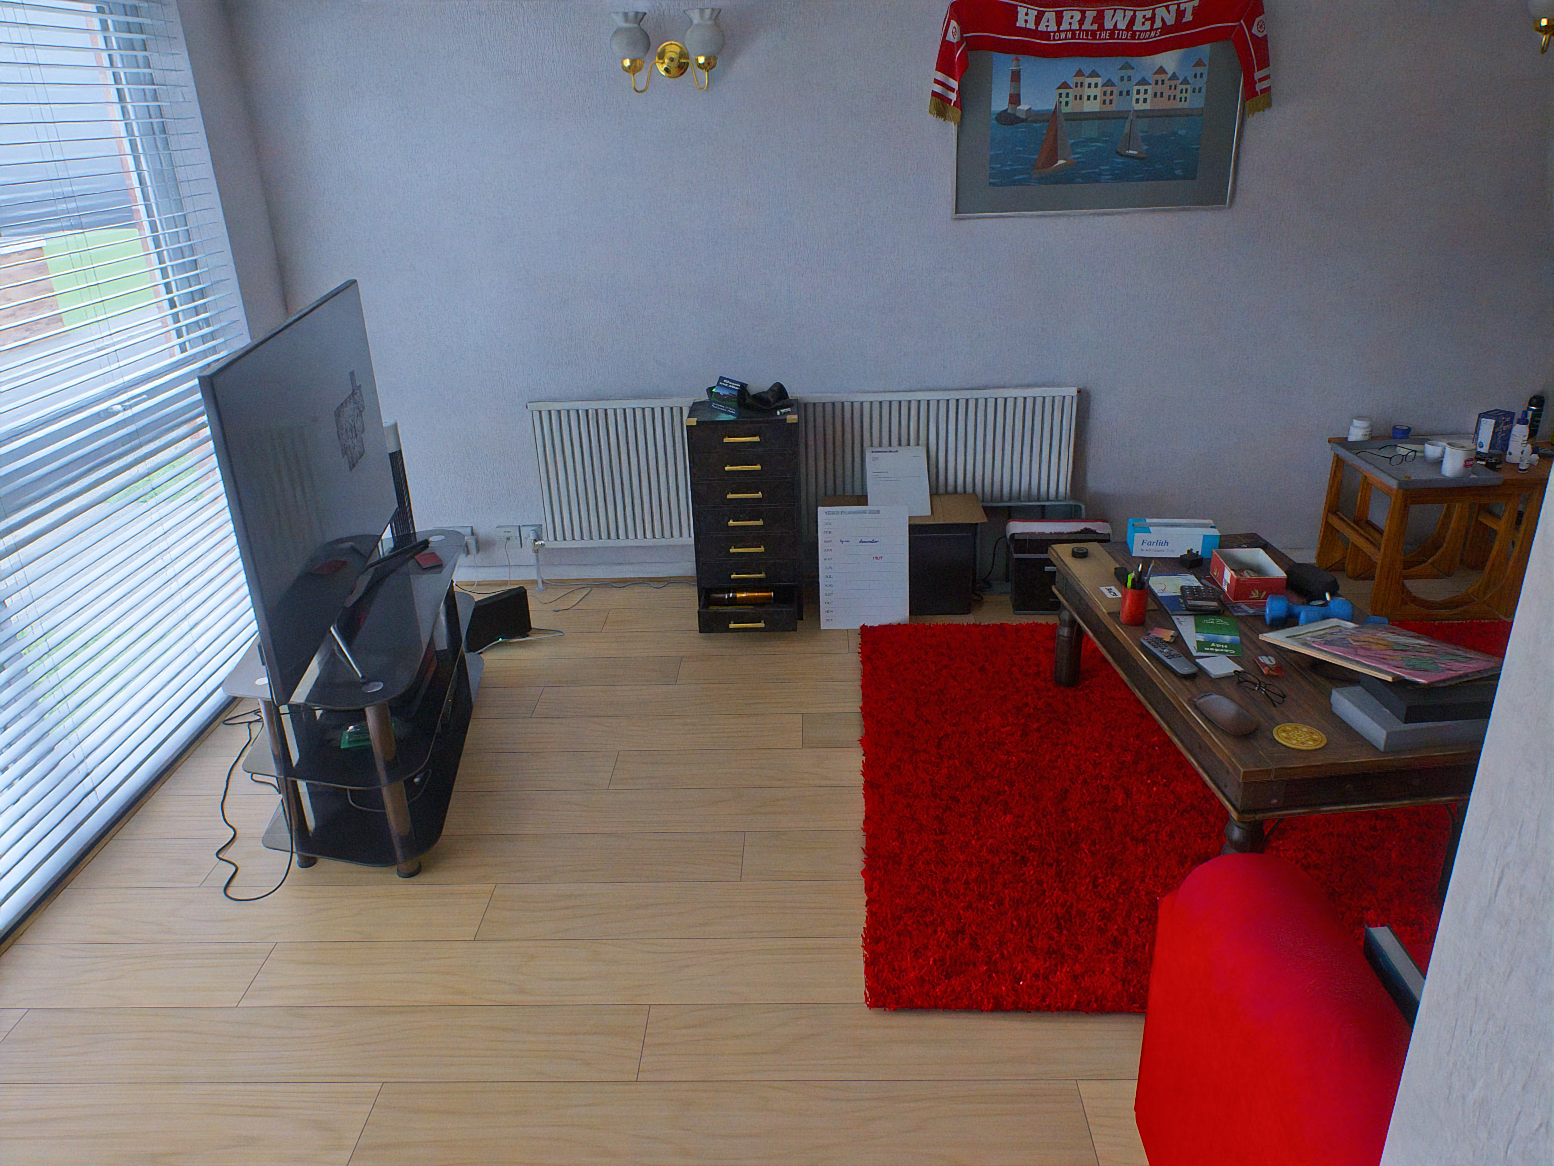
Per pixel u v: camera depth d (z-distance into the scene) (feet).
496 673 11.843
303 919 8.328
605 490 13.301
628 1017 7.320
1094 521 12.574
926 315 12.659
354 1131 6.576
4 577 8.358
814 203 12.220
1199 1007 5.034
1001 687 10.989
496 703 11.246
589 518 13.447
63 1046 7.264
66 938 8.227
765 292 12.610
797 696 11.159
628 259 12.510
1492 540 13.521
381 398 13.220
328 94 11.926
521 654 12.234
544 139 12.041
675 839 9.068
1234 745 7.421
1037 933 7.769
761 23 11.540
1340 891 8.112
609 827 9.250
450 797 9.243
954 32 11.378
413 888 8.614
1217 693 8.064
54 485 9.024
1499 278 12.324
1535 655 1.452
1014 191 12.066
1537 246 12.182
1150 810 9.055
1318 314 12.532
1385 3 11.308
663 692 11.332
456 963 7.840
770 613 12.079
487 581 14.051
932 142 11.942
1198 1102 5.076
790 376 12.978
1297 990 4.502
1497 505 13.346
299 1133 6.577
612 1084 6.824
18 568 8.519
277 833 8.863
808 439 12.963
